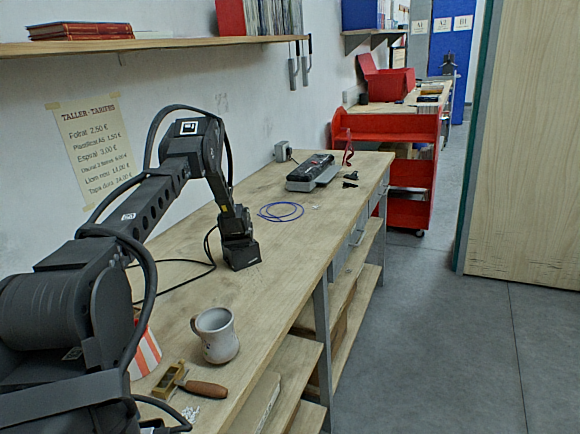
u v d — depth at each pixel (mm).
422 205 2929
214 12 1479
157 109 1260
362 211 1491
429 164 2768
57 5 921
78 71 989
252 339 798
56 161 962
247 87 1763
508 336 1896
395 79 3345
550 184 1962
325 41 2637
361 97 3381
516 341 1861
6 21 824
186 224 1368
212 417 635
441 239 2840
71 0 951
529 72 1789
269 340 792
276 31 1557
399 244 2822
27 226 913
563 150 1872
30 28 805
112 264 291
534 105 1839
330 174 1647
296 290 946
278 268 1046
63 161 979
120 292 280
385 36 3737
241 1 1320
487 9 1779
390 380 1710
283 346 1284
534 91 1814
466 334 1931
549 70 1755
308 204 1448
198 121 674
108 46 832
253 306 901
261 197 1556
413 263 2572
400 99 3420
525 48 1755
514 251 2192
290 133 2266
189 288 992
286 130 2210
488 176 2069
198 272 1061
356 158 1961
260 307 895
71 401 234
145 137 1225
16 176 878
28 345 252
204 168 606
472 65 7491
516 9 1706
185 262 1118
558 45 1702
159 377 724
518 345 1837
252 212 1421
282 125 2153
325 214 1351
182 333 833
